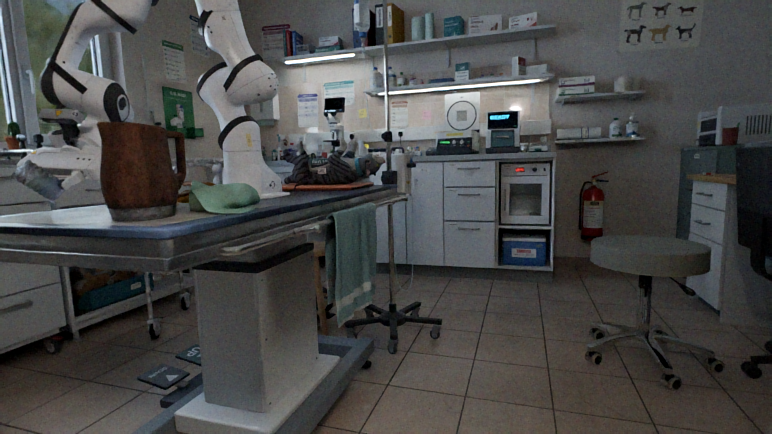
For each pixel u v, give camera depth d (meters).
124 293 2.398
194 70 3.444
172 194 0.805
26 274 1.823
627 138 2.869
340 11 3.638
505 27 3.239
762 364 1.690
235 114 1.222
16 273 1.787
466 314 2.340
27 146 2.373
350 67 3.676
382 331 2.136
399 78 3.350
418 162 2.987
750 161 1.564
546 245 2.920
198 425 1.233
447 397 1.520
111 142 0.744
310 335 1.485
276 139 3.995
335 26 3.670
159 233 0.649
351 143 1.714
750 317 2.065
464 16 3.323
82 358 1.924
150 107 3.002
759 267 1.525
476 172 2.869
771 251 1.481
